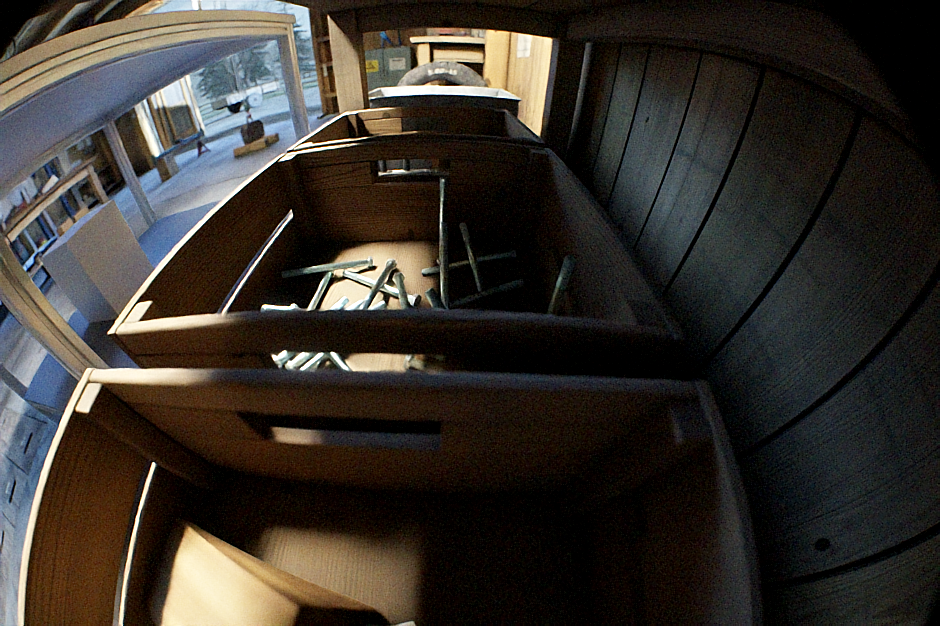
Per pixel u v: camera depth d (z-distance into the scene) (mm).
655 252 423
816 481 142
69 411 123
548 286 390
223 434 190
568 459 199
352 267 451
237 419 166
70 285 493
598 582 210
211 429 185
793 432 180
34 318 177
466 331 158
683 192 322
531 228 448
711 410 123
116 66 190
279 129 3135
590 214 250
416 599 227
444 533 260
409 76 1191
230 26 300
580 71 477
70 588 91
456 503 275
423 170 626
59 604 76
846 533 91
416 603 226
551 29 402
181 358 188
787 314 187
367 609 204
